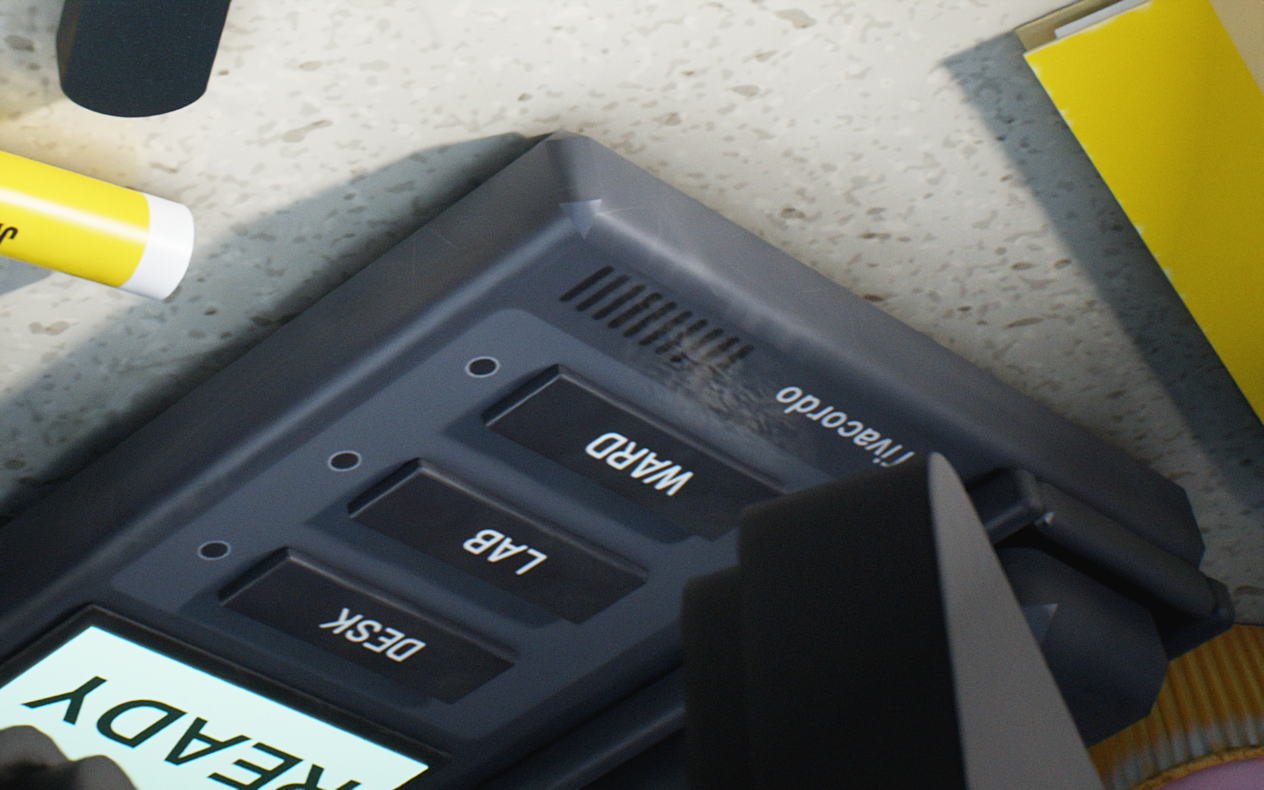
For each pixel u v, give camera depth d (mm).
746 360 577
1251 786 683
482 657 629
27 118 549
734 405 586
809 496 87
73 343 594
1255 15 558
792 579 85
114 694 625
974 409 606
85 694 623
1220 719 692
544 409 574
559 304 559
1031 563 614
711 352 574
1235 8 556
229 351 601
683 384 579
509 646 634
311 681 634
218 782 652
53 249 549
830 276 606
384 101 556
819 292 587
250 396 583
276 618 611
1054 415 630
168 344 597
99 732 634
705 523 605
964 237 603
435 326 562
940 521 85
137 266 555
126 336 594
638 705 646
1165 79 567
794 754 80
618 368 574
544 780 656
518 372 571
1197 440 659
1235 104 574
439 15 543
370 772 656
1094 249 610
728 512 604
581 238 547
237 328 596
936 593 82
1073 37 556
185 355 600
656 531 611
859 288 610
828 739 80
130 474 598
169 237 557
